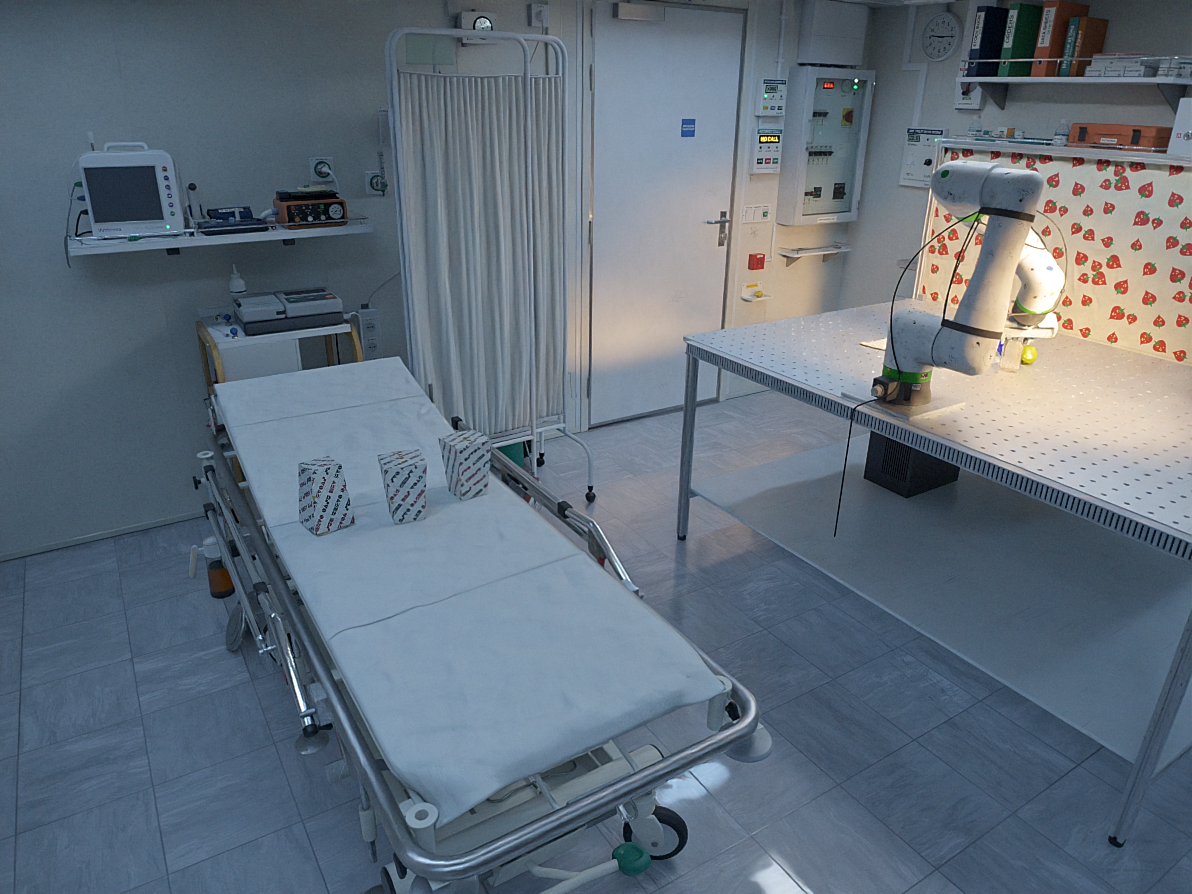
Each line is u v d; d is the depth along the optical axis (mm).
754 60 4074
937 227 3422
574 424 4252
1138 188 2733
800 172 4295
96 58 2660
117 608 2758
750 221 4409
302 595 1725
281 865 1844
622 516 3429
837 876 1840
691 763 1348
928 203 3402
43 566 2993
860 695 2411
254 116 2974
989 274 2026
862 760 2171
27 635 2608
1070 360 2742
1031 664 2191
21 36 2535
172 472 3250
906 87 4313
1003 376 2566
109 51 2673
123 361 3018
